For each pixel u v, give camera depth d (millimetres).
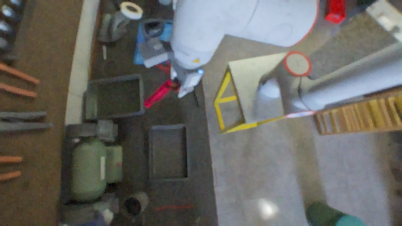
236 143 1498
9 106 355
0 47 340
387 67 280
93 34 801
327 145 1468
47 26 480
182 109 704
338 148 1457
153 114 701
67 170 559
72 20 600
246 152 1474
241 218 1332
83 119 684
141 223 565
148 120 695
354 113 1132
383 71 287
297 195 1364
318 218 1171
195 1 146
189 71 264
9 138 348
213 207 602
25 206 364
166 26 816
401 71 264
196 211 600
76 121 637
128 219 596
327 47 1231
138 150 664
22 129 369
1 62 341
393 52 270
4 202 319
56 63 514
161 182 630
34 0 392
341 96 392
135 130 685
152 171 629
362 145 1456
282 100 579
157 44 211
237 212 1345
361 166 1406
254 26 174
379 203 1314
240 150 1480
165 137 671
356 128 1204
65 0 562
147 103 416
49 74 483
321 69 1398
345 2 1795
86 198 465
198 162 647
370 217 1288
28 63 412
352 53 1086
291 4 162
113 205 505
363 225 997
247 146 1488
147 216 598
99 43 805
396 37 820
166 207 606
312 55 1400
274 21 170
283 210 1336
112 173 594
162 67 743
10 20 364
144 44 211
